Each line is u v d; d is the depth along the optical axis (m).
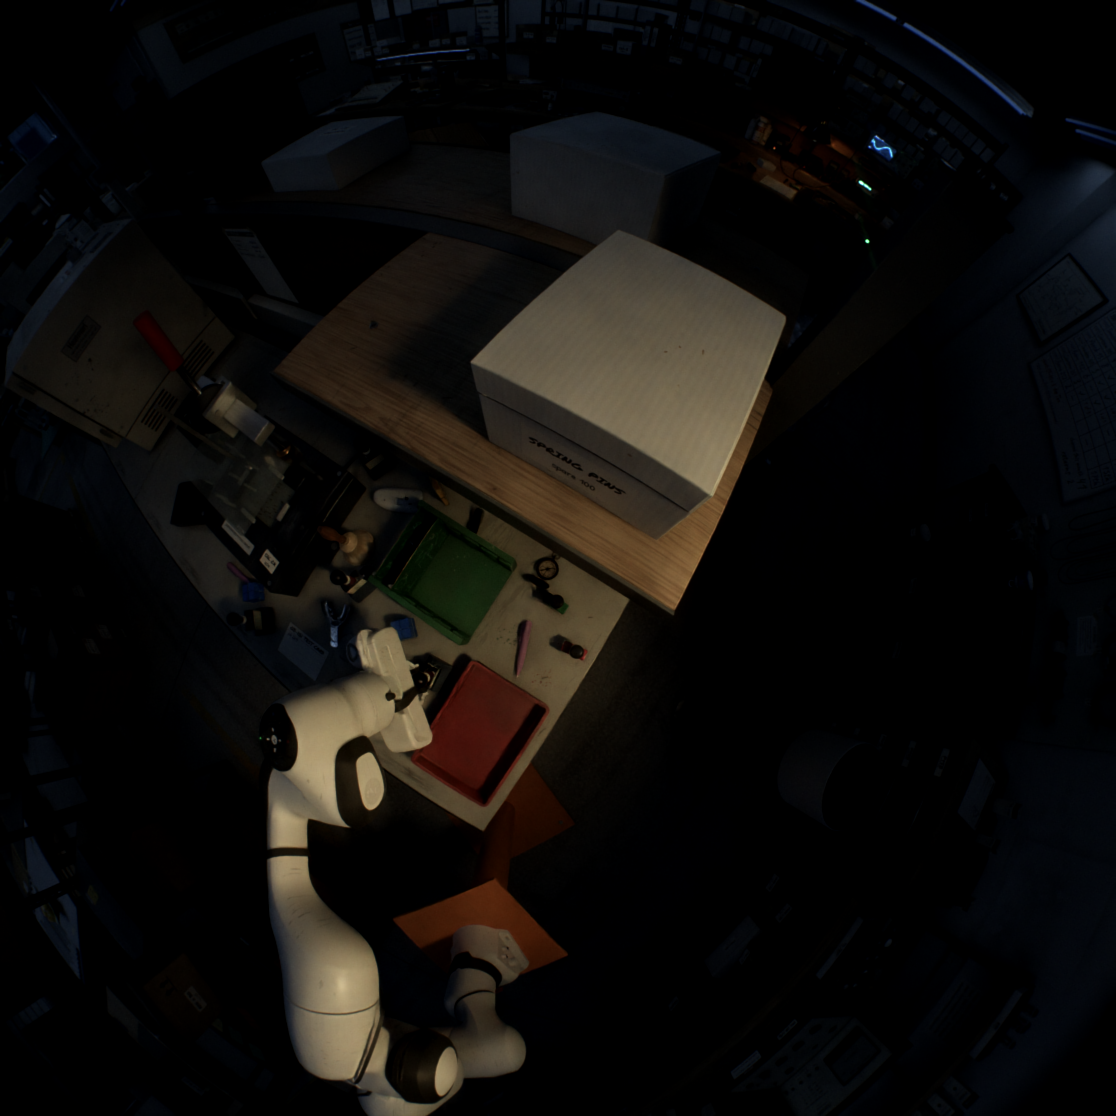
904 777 0.854
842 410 1.952
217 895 0.798
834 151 1.057
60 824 0.356
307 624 0.688
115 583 1.471
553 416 0.198
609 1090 0.873
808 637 1.659
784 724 0.926
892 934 0.543
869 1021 0.366
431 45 1.004
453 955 0.562
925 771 0.782
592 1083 0.890
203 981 0.388
